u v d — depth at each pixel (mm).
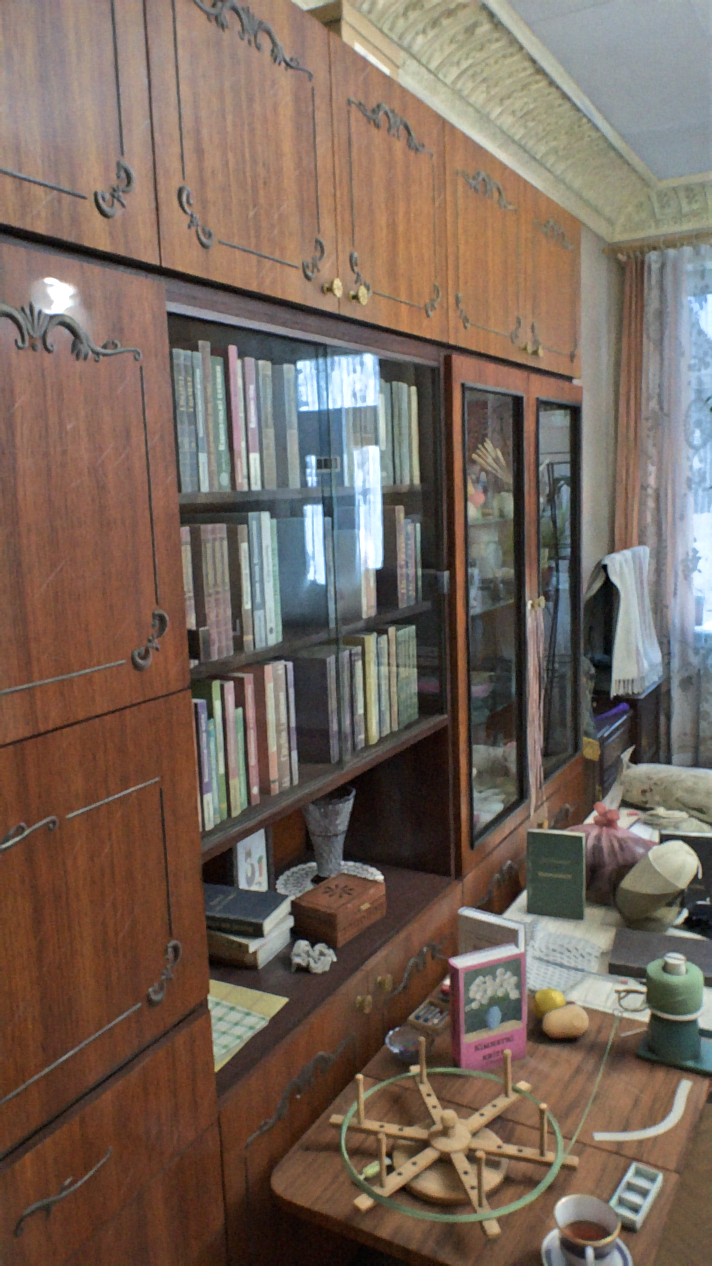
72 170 1083
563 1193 1362
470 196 2054
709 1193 2020
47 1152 1105
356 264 1641
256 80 1376
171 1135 1300
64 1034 1120
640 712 3890
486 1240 1283
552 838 2184
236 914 1805
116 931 1189
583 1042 1724
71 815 1113
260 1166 1494
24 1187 1077
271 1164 1521
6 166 1004
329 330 1602
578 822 2959
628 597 3814
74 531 1101
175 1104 1305
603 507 4683
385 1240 1293
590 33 2739
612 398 4658
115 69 1134
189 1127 1334
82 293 1096
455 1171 1368
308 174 1504
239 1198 1447
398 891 2089
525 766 2498
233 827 1446
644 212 4379
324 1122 1533
